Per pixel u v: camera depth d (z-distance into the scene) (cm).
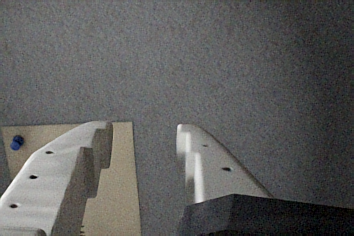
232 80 34.0
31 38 35.3
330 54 32.2
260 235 8.1
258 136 35.3
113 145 37.6
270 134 35.1
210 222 8.2
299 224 7.7
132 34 33.9
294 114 34.2
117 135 37.2
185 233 8.3
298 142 35.0
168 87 35.0
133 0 33.0
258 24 32.2
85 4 33.6
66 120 37.5
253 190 9.2
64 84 36.3
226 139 35.8
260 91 34.0
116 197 39.5
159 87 35.1
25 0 34.3
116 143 37.5
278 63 33.0
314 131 34.5
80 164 10.6
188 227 8.4
